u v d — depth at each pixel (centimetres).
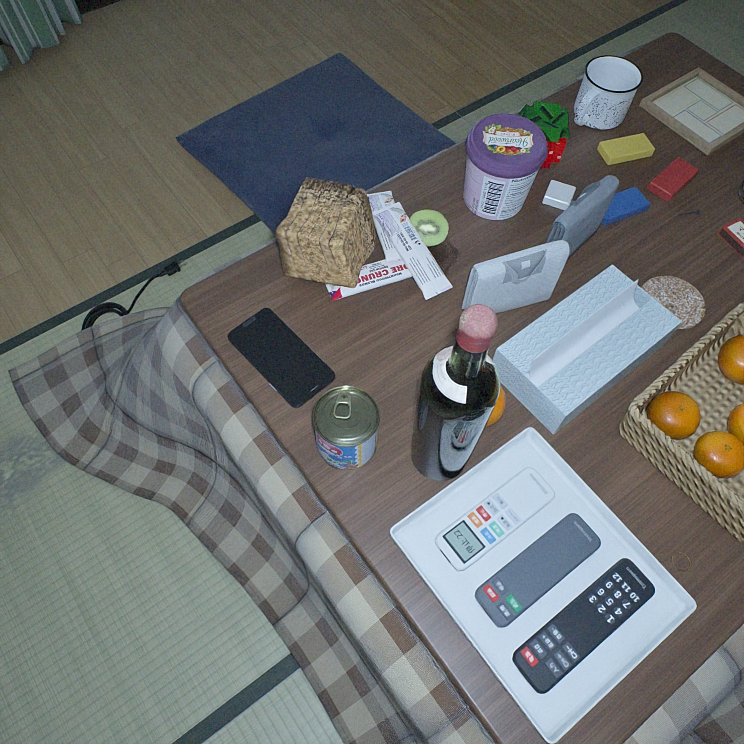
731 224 96.2
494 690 66.6
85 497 118.6
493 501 74.1
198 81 176.0
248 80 176.5
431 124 168.9
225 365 85.4
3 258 145.4
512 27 189.9
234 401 85.7
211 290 90.8
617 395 83.6
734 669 70.9
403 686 70.5
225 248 147.7
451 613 68.2
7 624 107.8
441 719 68.3
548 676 65.3
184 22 188.8
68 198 154.5
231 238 149.2
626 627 69.6
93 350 127.8
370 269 91.3
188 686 103.6
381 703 95.7
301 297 90.5
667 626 69.4
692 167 101.9
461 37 187.2
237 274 92.3
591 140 106.8
